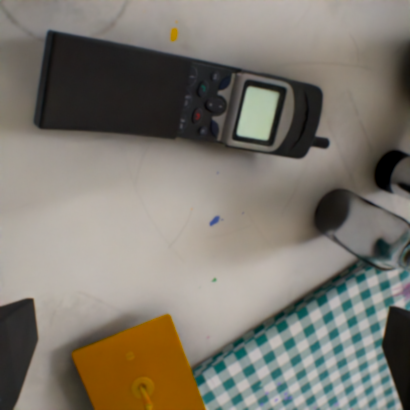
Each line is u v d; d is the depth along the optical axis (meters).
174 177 0.344
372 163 0.408
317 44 0.354
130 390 0.356
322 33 0.353
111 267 0.347
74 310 0.347
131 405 0.357
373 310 0.443
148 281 0.362
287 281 0.412
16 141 0.297
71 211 0.324
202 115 0.313
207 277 0.381
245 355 0.406
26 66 0.286
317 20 0.348
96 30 0.295
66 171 0.314
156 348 0.357
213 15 0.319
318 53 0.357
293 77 0.355
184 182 0.348
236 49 0.332
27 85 0.289
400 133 0.410
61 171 0.313
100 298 0.351
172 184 0.345
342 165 0.397
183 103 0.305
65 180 0.316
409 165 0.386
